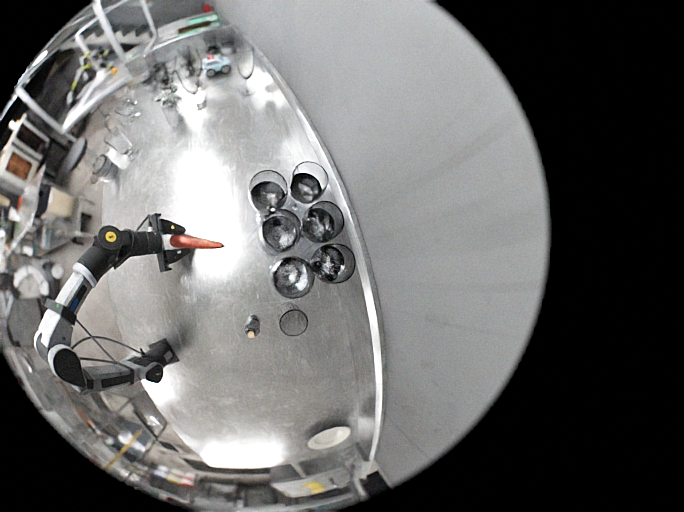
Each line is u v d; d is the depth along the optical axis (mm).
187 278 467
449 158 100
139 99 626
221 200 508
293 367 418
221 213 501
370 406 278
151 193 515
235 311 451
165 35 919
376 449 173
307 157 424
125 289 456
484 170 60
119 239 272
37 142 681
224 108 581
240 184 517
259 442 340
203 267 473
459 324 101
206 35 599
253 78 624
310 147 385
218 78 629
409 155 157
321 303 455
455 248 117
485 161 55
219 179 521
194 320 444
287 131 498
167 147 549
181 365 414
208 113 577
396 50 83
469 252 96
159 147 550
